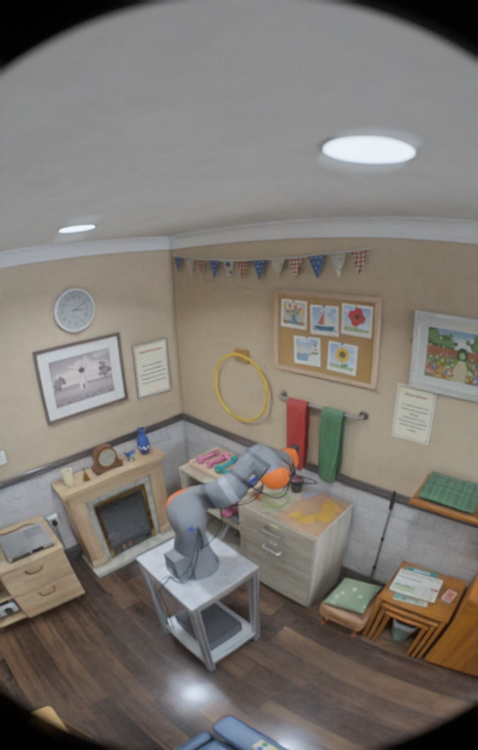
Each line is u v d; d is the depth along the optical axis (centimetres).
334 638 185.7
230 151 60.4
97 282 232.7
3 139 33.1
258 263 214.0
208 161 66.9
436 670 141.1
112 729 109.7
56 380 224.6
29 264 192.5
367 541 215.3
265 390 235.8
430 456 173.3
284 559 207.3
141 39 19.0
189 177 80.3
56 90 24.9
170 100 34.6
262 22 17.8
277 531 204.0
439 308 151.9
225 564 165.2
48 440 227.6
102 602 214.4
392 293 166.5
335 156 61.7
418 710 114.5
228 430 280.3
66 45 16.6
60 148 44.3
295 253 197.9
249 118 43.2
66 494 218.6
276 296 213.1
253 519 216.4
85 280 225.6
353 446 206.4
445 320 150.6
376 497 203.2
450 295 146.2
